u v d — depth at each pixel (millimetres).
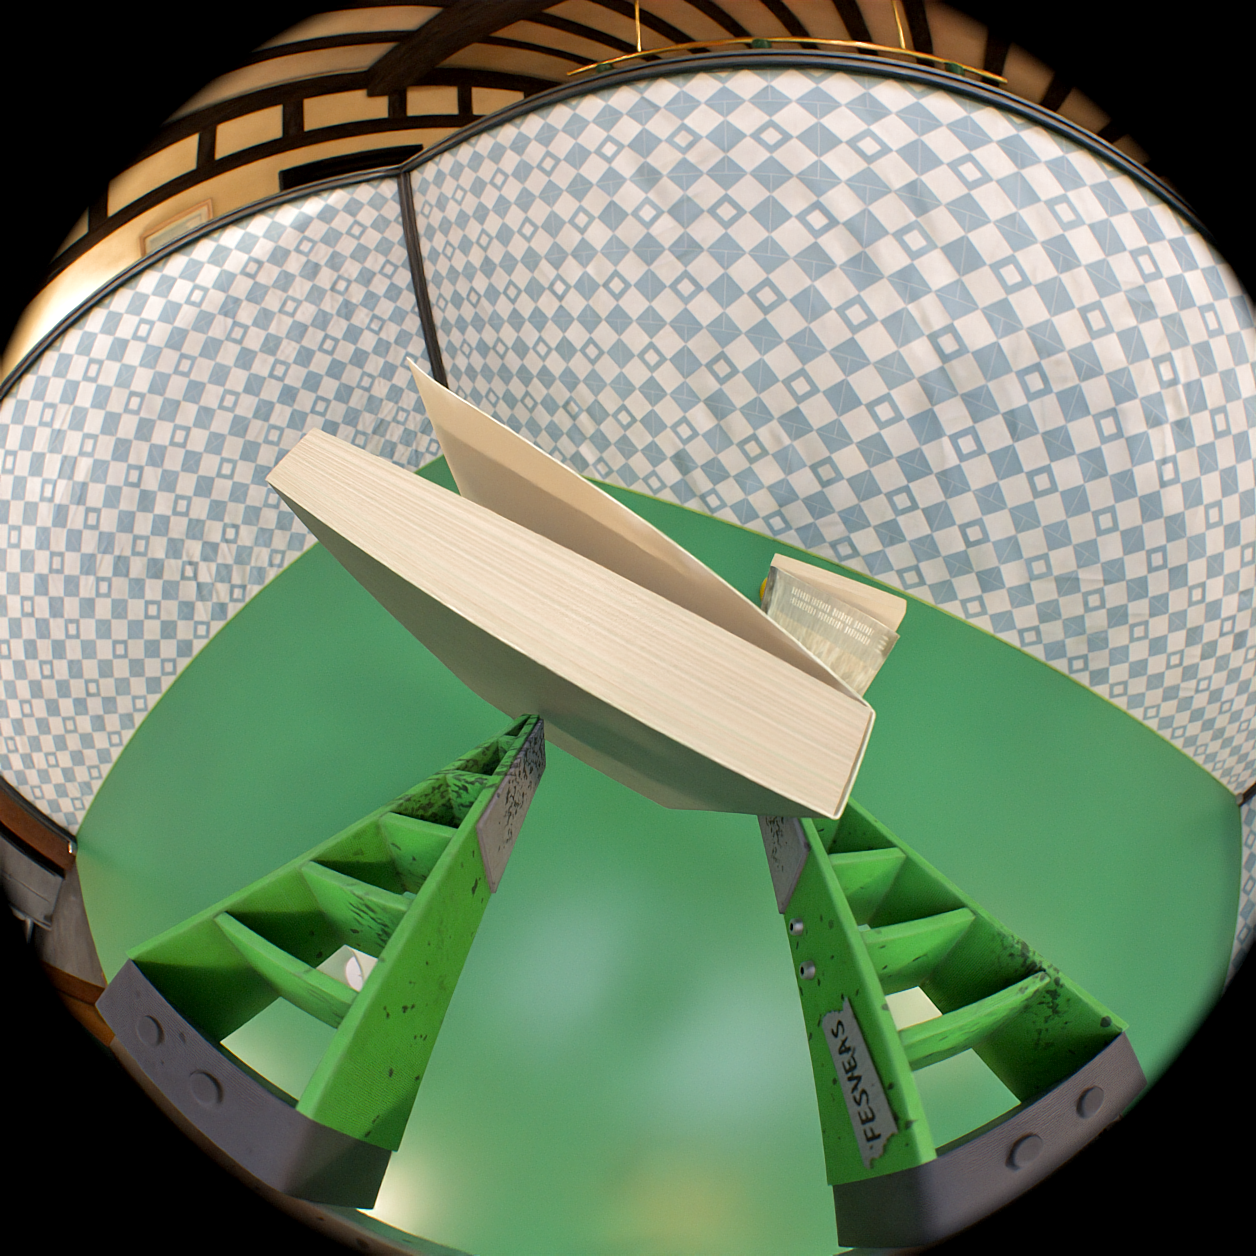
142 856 241
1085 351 191
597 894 307
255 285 322
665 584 65
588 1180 122
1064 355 211
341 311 481
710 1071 200
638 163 298
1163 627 255
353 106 688
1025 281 191
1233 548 125
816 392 415
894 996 220
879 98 125
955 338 282
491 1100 176
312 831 325
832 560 554
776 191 268
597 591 52
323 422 565
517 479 75
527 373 620
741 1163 131
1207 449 118
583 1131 162
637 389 542
